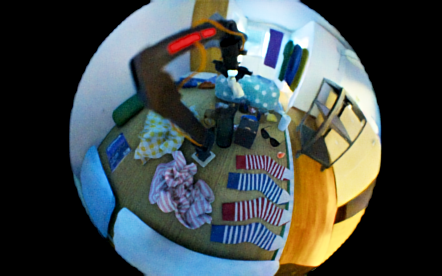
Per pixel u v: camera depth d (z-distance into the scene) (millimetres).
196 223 262
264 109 663
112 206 166
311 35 656
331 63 814
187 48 121
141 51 57
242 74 319
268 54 942
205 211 306
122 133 496
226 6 485
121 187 281
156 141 413
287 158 502
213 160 464
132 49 386
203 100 826
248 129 450
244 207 326
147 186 332
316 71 1215
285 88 2843
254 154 505
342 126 665
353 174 458
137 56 60
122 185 290
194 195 304
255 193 374
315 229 467
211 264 125
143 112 677
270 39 764
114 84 427
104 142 413
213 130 520
